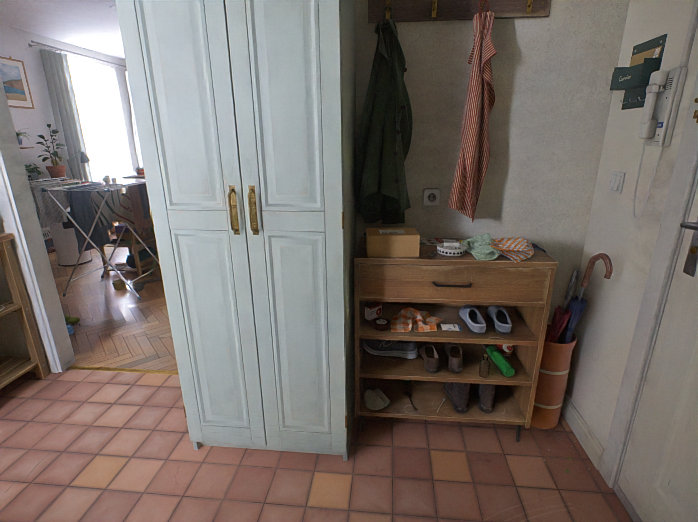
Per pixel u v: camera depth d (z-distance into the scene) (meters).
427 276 1.473
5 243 1.944
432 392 1.837
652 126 1.233
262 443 1.598
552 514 1.375
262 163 1.239
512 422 1.649
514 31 1.500
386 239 1.465
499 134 1.620
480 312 1.784
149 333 2.687
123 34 1.160
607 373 1.524
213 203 1.302
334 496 1.451
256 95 1.176
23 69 4.742
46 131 5.099
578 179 1.645
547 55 1.515
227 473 1.554
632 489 1.357
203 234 1.336
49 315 2.149
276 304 1.398
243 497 1.449
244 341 1.453
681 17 1.173
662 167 1.242
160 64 1.179
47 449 1.681
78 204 3.173
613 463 1.447
